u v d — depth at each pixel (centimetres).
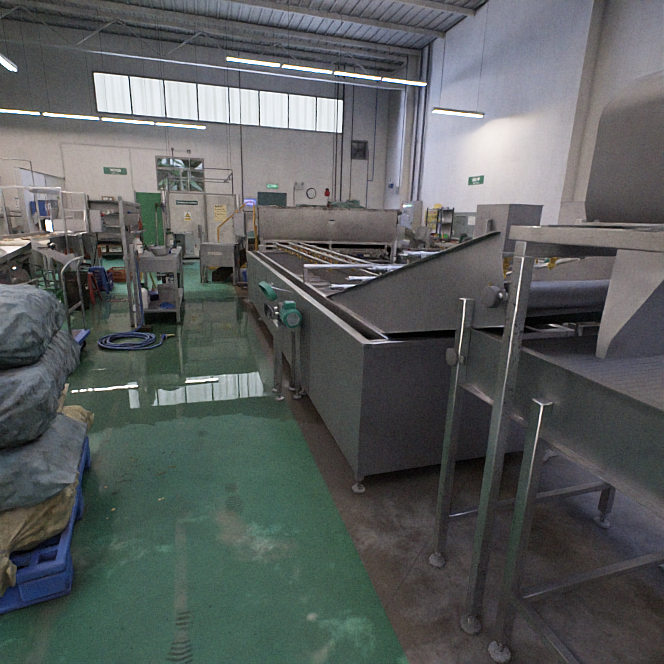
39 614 149.3
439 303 168.4
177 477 228.7
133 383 351.8
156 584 162.6
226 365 399.6
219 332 509.8
